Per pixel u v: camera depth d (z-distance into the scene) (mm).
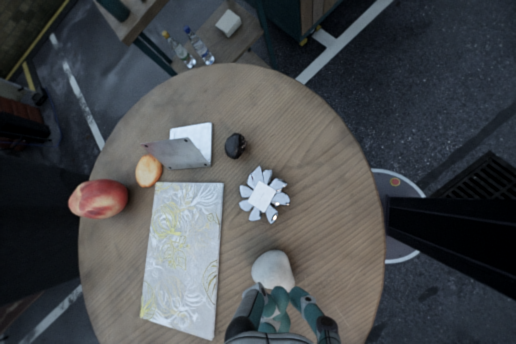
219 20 1015
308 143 281
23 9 2600
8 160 829
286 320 137
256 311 97
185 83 381
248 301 103
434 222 557
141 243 348
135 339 318
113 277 356
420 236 618
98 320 350
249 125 317
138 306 327
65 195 864
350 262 238
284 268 225
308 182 271
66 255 880
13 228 635
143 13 590
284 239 268
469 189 988
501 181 954
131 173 386
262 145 304
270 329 128
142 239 349
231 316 274
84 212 305
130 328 325
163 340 301
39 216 703
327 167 266
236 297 276
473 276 416
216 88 353
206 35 1073
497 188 957
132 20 601
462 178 1010
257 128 312
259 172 266
